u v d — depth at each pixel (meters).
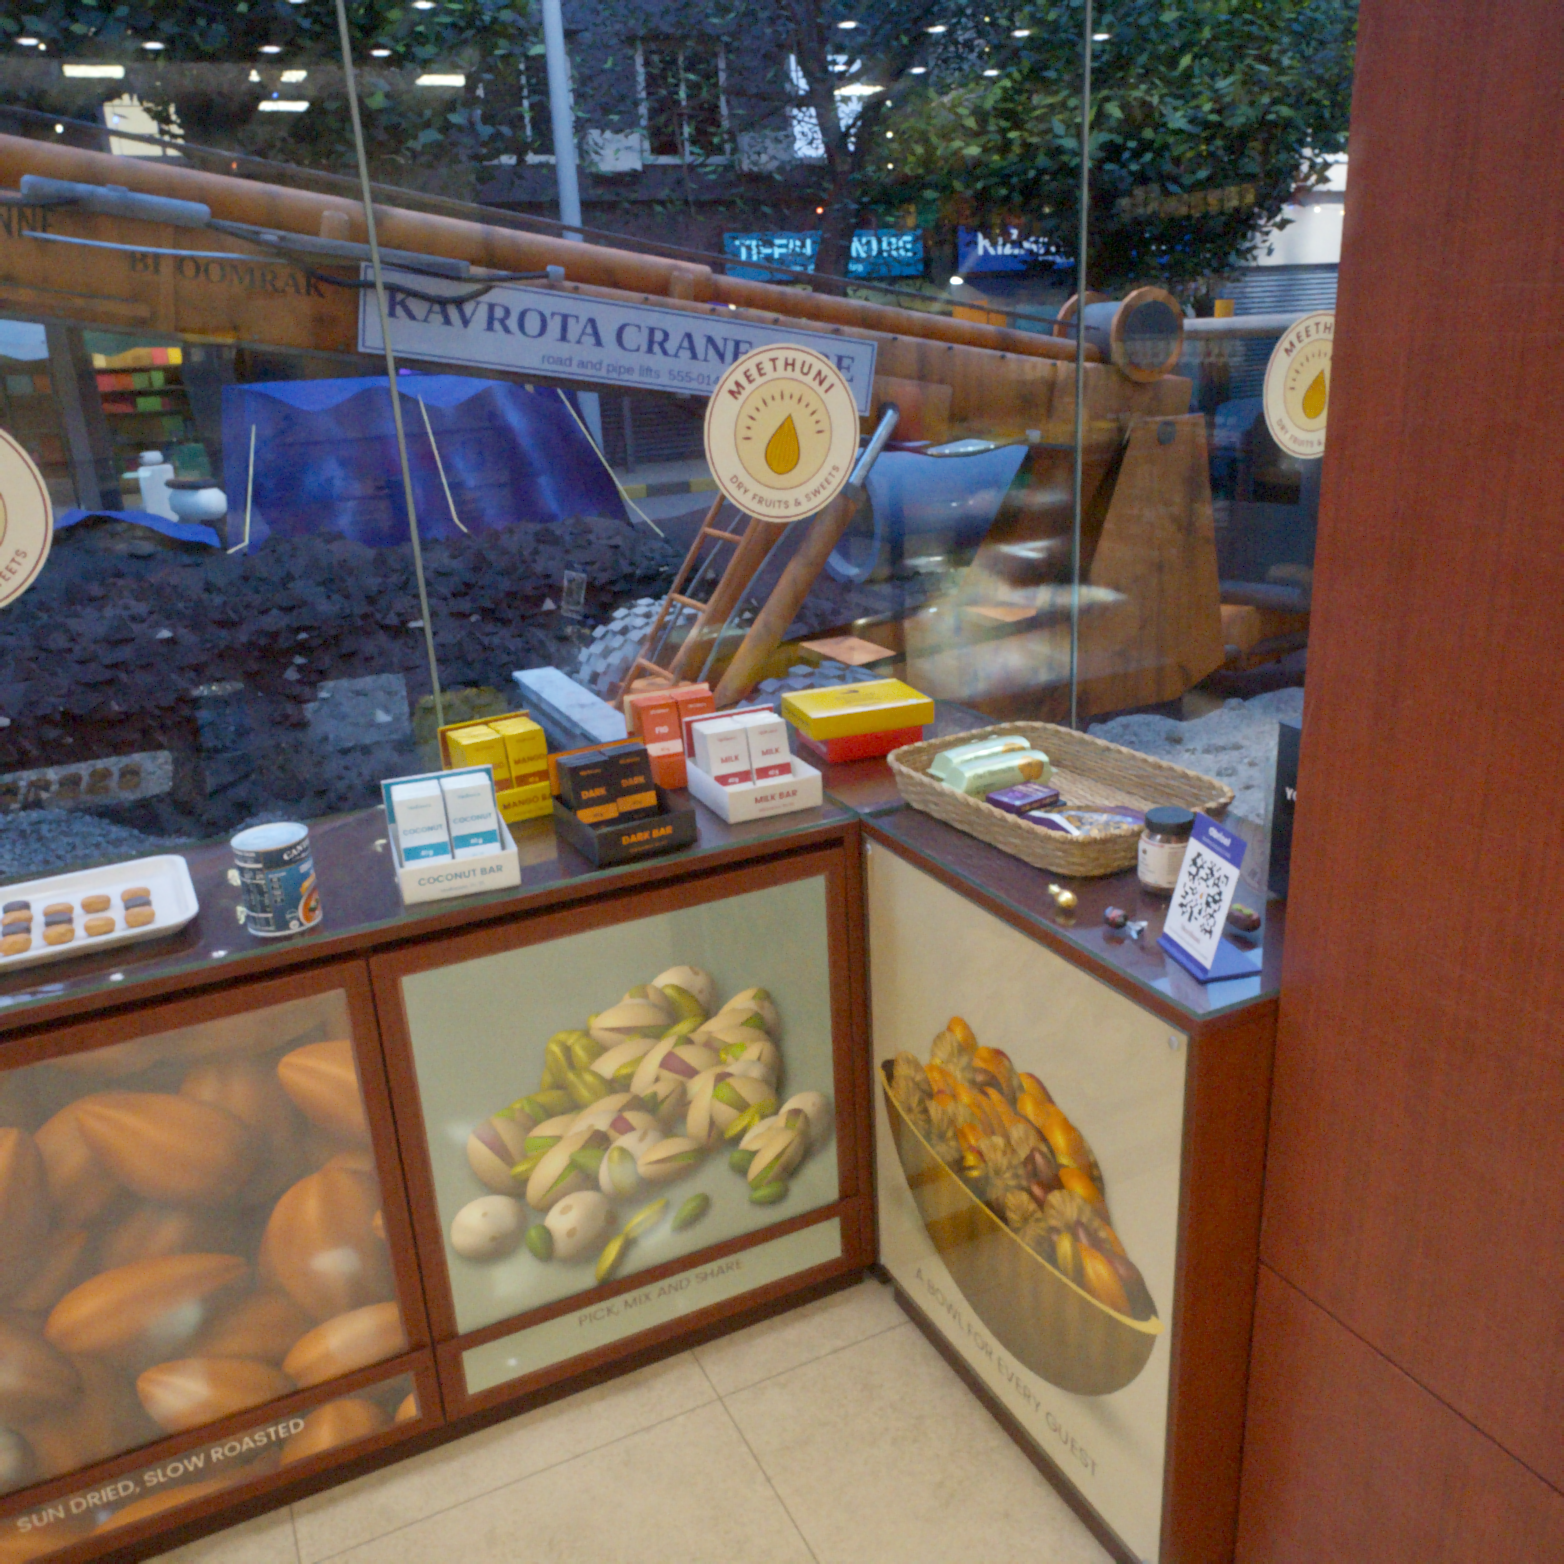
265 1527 1.812
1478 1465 1.230
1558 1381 1.134
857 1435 1.909
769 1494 1.820
